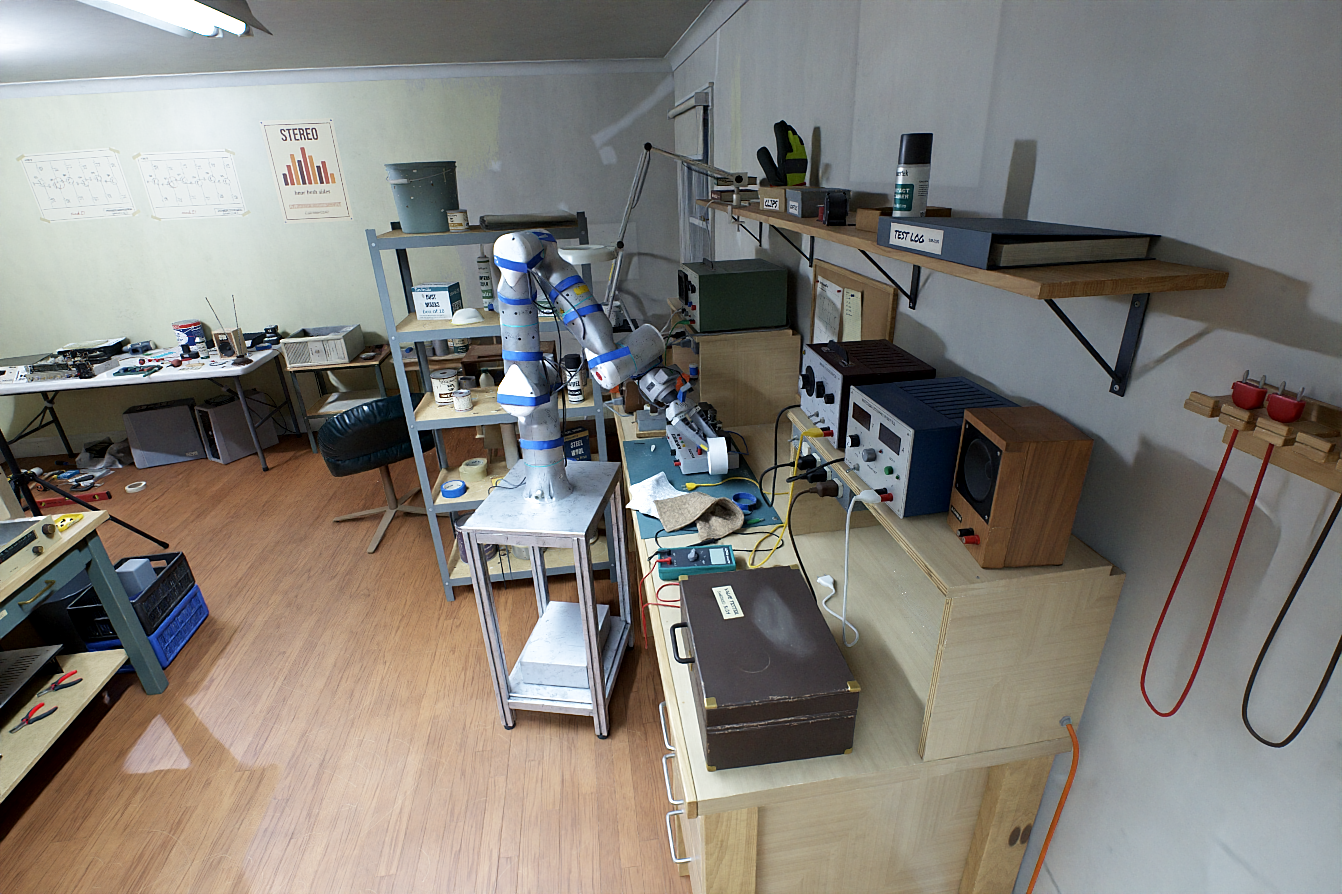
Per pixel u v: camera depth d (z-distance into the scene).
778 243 2.391
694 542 1.597
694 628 1.081
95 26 2.597
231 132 4.029
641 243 4.686
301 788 2.000
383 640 2.642
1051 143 0.981
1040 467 0.814
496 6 2.693
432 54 3.689
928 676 1.154
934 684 0.933
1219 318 0.742
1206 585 0.790
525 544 1.856
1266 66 0.659
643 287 4.817
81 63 3.305
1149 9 0.788
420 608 2.831
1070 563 0.885
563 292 1.687
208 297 4.397
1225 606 0.767
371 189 4.283
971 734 0.980
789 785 0.962
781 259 2.373
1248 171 0.691
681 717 1.091
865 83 1.575
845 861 1.158
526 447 1.924
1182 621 0.829
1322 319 0.633
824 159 1.879
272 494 3.917
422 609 2.823
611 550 2.888
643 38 3.515
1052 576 0.868
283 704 2.330
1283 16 0.637
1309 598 0.669
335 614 2.810
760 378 2.224
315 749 2.139
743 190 2.443
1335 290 0.619
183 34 1.472
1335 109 0.601
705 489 1.849
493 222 2.302
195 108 3.947
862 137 1.621
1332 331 0.625
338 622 2.758
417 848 1.809
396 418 3.077
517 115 4.236
